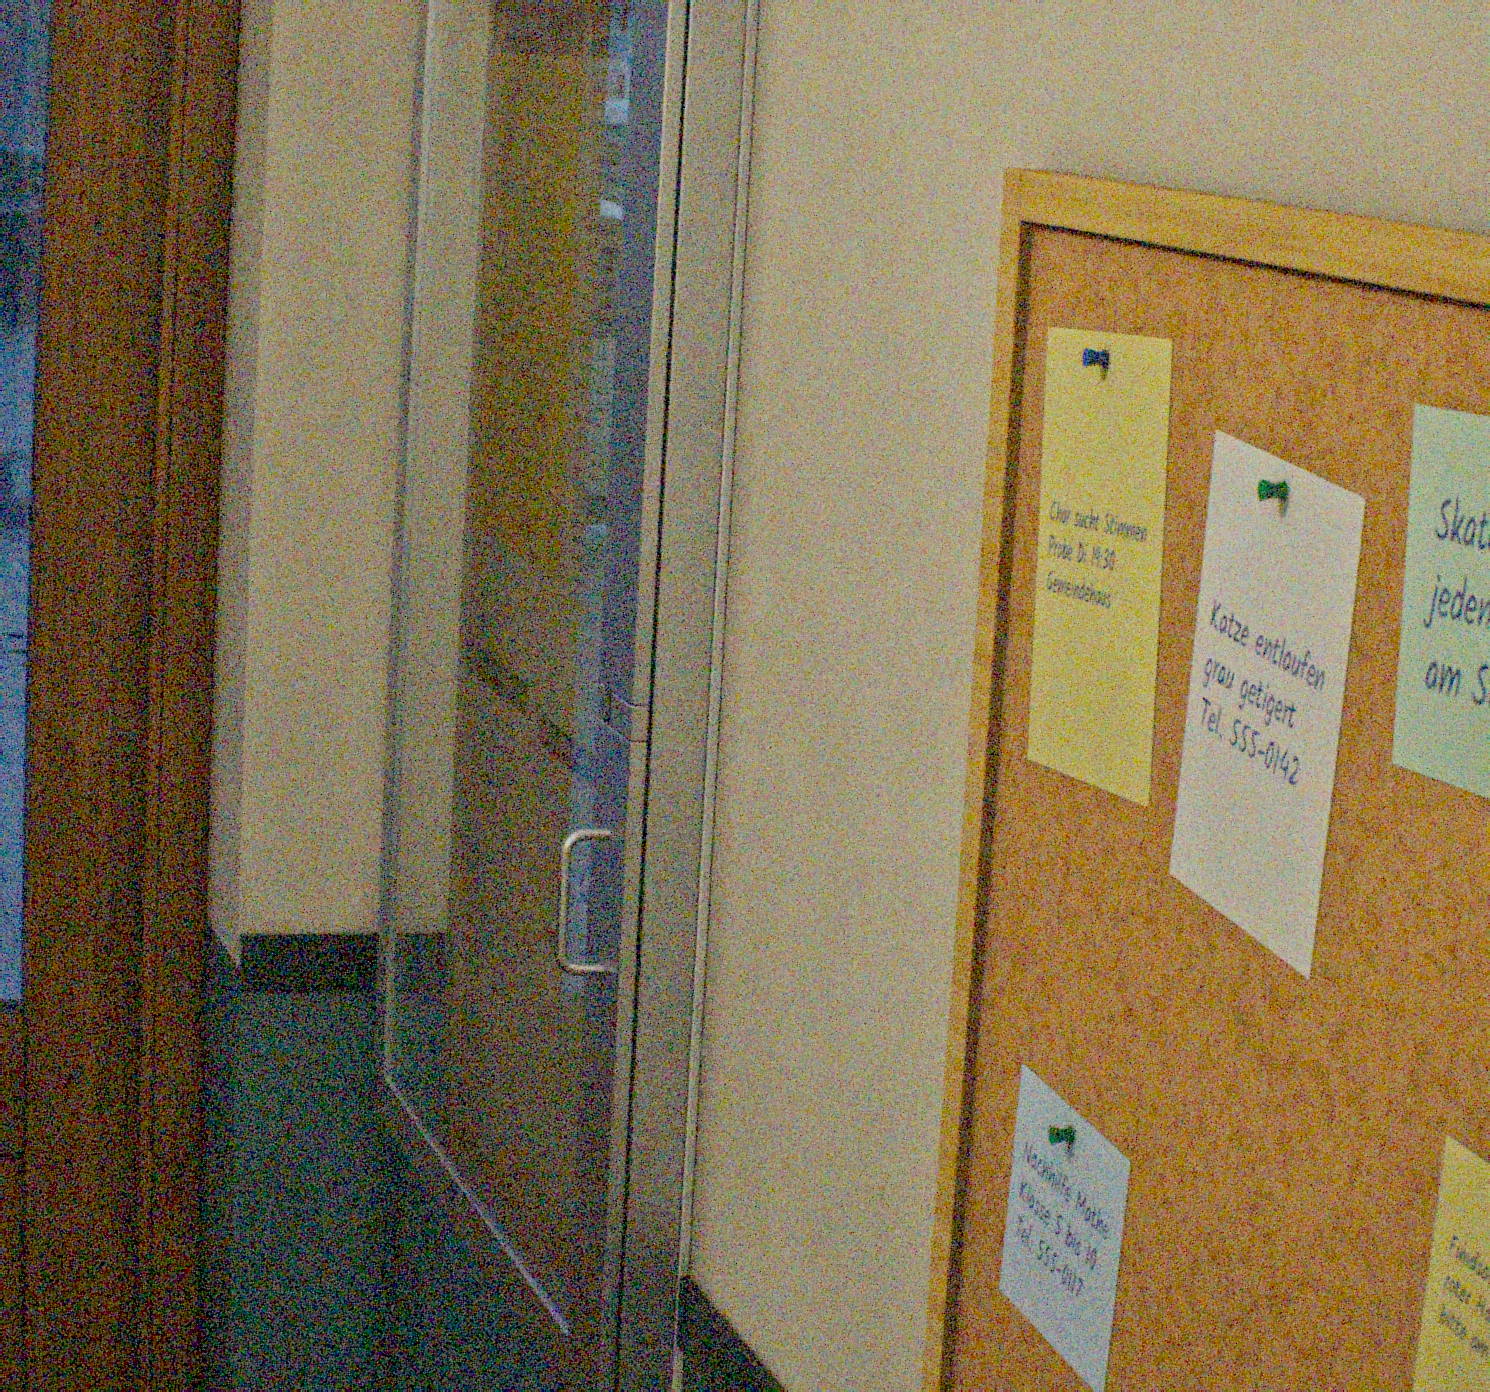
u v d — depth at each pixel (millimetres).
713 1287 2345
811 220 2162
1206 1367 1576
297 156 3125
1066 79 1778
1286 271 1509
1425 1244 1382
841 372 2108
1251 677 1541
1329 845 1469
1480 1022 1344
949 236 1937
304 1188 3289
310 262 3145
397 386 3186
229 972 3280
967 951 1845
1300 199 1527
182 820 3382
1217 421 1576
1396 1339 1403
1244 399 1549
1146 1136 1645
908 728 1997
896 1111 2011
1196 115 1629
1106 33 1729
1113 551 1686
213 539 3345
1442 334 1376
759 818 2255
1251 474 1541
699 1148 2377
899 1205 2005
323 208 3140
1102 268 1700
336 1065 3278
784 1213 2203
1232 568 1560
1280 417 1515
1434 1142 1377
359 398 3178
